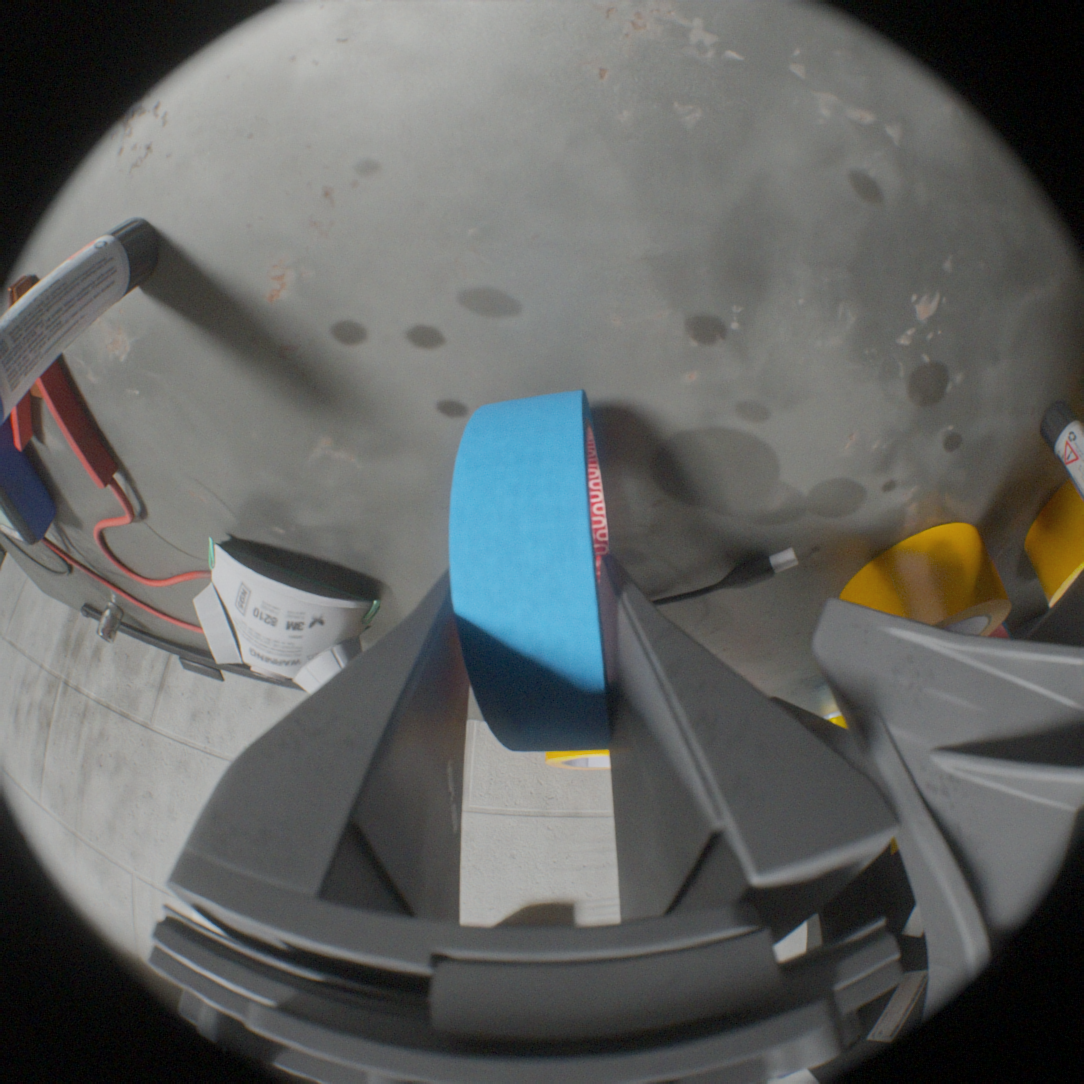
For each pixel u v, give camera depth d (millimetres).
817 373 117
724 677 58
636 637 70
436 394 131
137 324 91
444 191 80
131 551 209
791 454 146
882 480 153
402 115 62
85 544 205
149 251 69
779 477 156
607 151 72
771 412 132
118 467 146
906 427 129
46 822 166
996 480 143
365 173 73
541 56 51
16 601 290
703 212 83
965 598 148
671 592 226
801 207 76
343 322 108
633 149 71
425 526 185
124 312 86
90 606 307
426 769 60
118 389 111
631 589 84
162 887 227
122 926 154
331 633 202
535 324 112
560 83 58
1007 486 145
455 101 61
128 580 245
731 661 310
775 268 92
